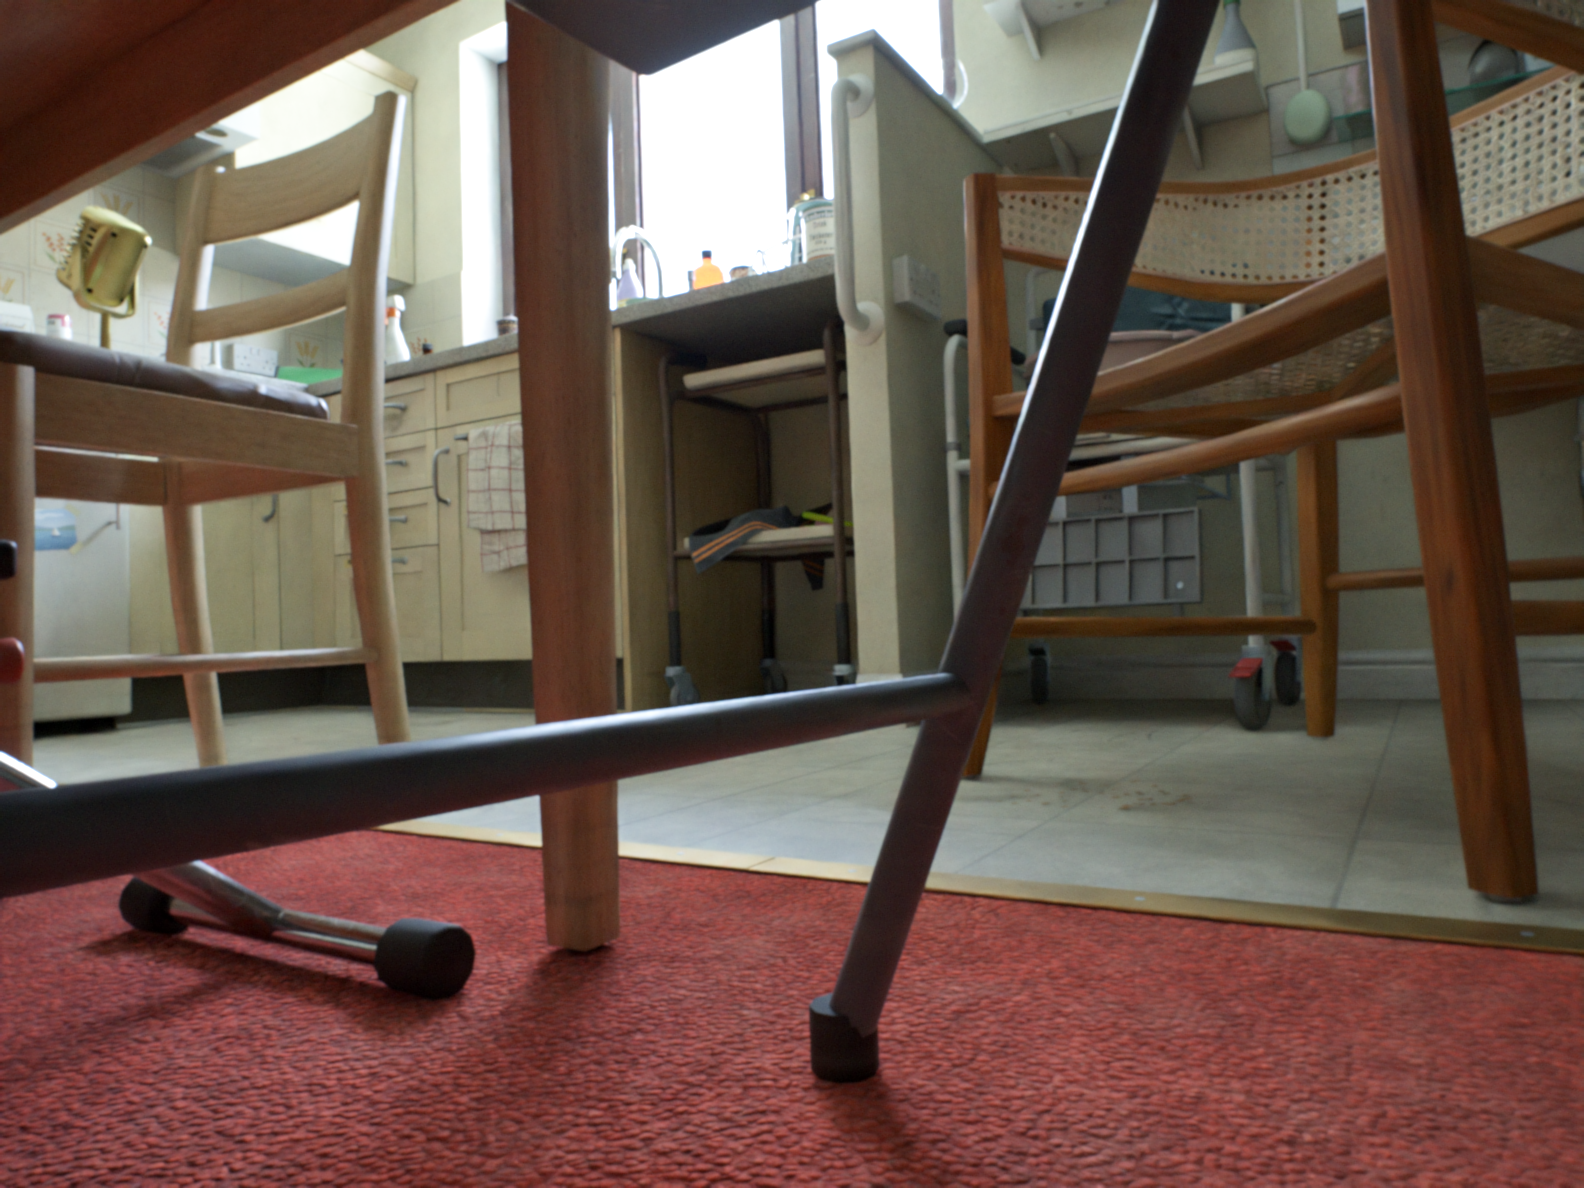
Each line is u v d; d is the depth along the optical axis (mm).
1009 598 400
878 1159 371
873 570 1893
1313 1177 345
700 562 2234
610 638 644
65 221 2891
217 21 847
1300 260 1337
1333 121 2096
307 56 784
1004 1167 362
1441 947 570
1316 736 1454
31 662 899
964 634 406
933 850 423
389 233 1284
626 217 3267
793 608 2751
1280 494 2011
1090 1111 400
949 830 942
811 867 810
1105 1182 349
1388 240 723
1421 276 700
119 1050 492
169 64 884
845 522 2229
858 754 1508
